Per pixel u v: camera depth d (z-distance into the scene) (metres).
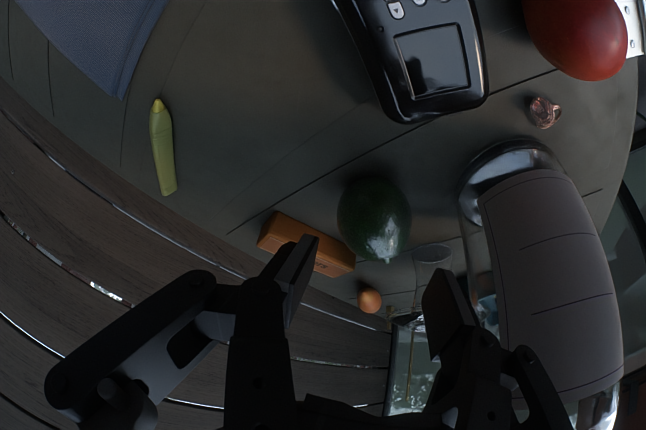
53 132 0.165
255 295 0.058
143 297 0.258
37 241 0.141
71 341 0.151
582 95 0.056
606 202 0.103
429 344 0.076
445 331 0.068
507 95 0.086
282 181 0.192
